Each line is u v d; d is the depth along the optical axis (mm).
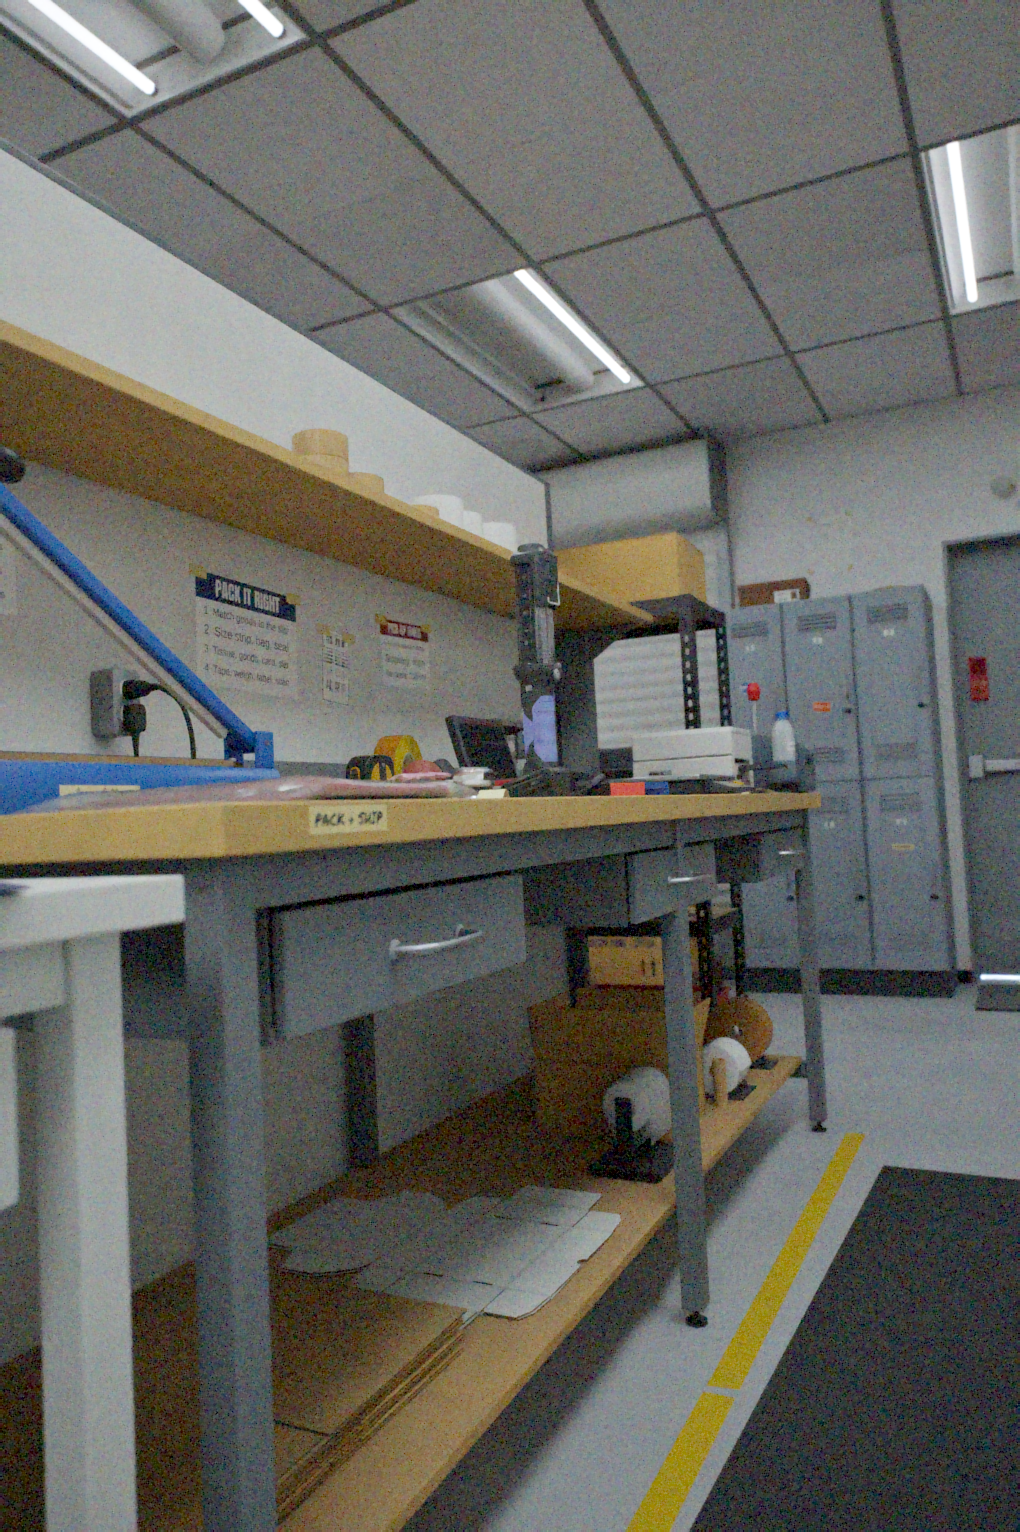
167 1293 1582
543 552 1450
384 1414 1214
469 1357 1352
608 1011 2227
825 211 3403
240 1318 802
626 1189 1922
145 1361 1282
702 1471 1420
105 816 828
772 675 4941
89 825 836
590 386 4854
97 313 1699
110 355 1718
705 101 2843
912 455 5123
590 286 3816
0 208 1547
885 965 4691
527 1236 1715
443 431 2711
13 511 1108
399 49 2598
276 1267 1656
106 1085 704
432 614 2598
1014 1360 1653
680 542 3222
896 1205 2304
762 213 3397
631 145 3018
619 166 3114
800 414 5186
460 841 1172
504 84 2741
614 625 3159
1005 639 5064
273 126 2860
